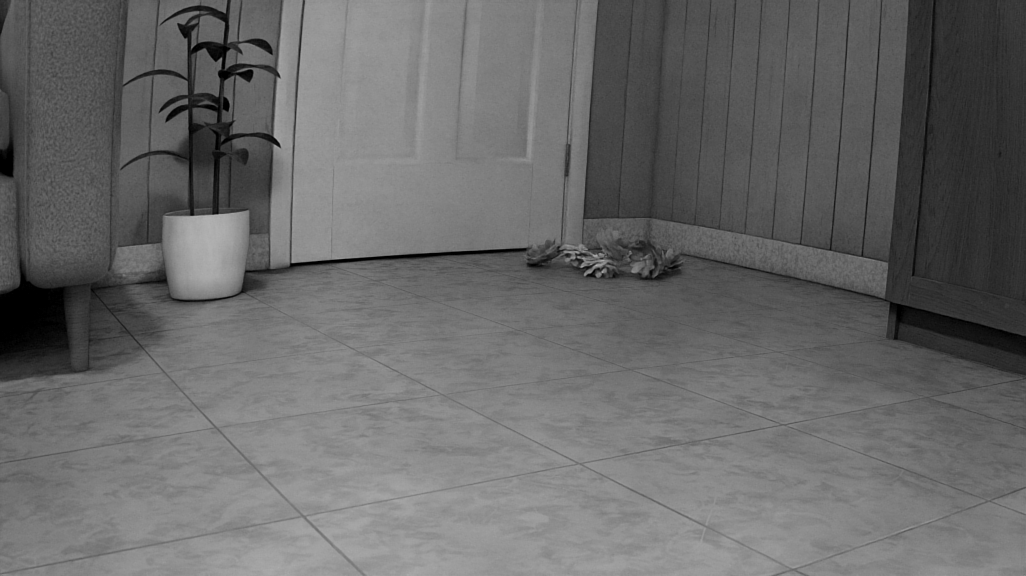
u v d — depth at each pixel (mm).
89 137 1114
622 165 2774
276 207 2155
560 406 1232
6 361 1291
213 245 1751
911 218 1707
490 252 2599
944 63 1598
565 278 2227
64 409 1082
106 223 1175
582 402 1256
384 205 2354
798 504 963
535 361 1449
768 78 2453
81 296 1222
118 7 1089
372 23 2180
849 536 893
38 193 1091
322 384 1260
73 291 1211
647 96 2758
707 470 1041
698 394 1331
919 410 1337
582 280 2213
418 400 1216
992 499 1012
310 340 1501
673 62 2714
